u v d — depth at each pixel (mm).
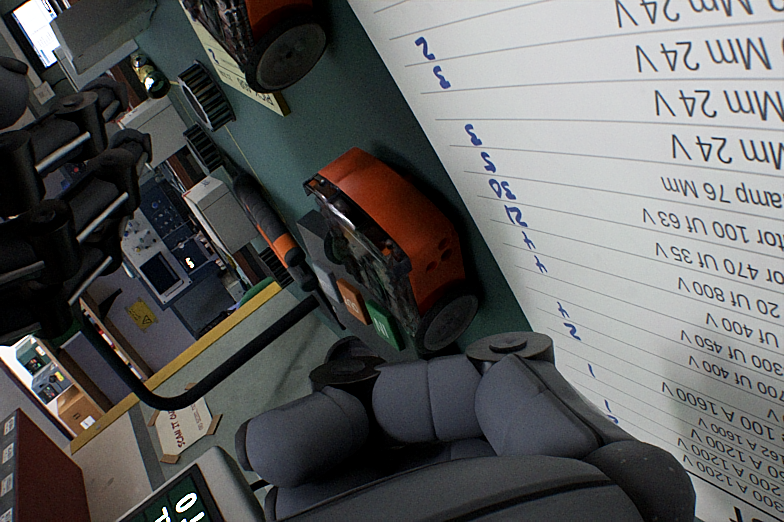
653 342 173
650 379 188
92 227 135
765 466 156
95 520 810
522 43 138
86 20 467
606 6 109
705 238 127
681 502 51
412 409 89
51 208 128
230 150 637
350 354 666
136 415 985
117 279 3160
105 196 140
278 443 80
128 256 2865
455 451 97
